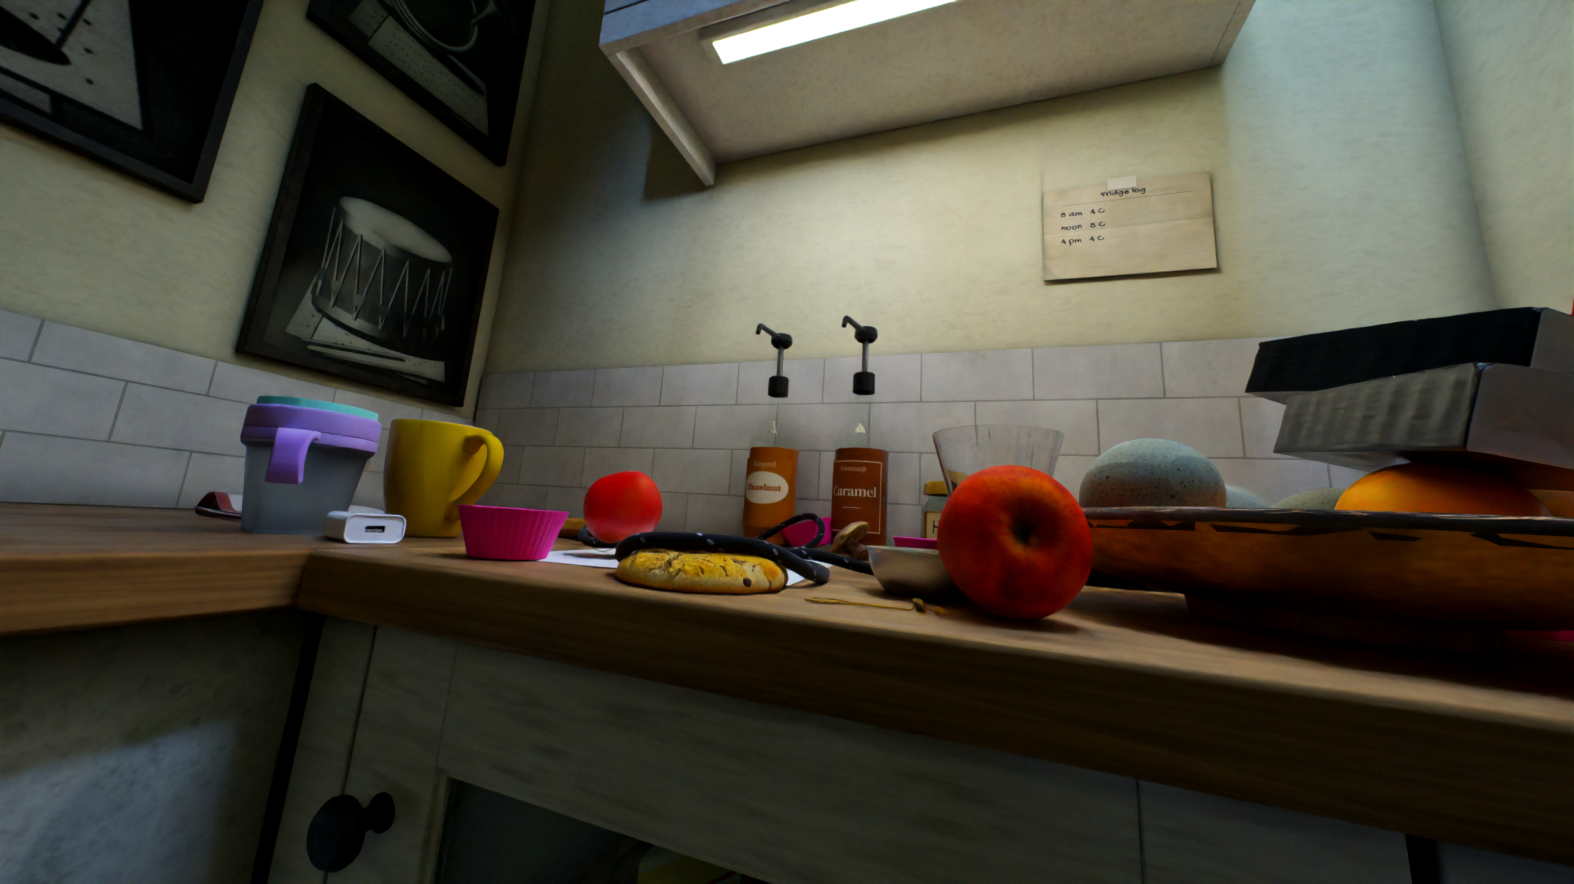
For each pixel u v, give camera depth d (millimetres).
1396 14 688
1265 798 156
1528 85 561
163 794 294
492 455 501
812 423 846
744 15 725
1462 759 144
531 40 1275
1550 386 202
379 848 301
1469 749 144
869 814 218
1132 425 689
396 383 952
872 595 297
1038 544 226
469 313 1101
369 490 918
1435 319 261
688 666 227
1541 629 219
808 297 906
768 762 236
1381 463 272
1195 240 712
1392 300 631
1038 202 801
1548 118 542
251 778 329
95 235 641
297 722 828
